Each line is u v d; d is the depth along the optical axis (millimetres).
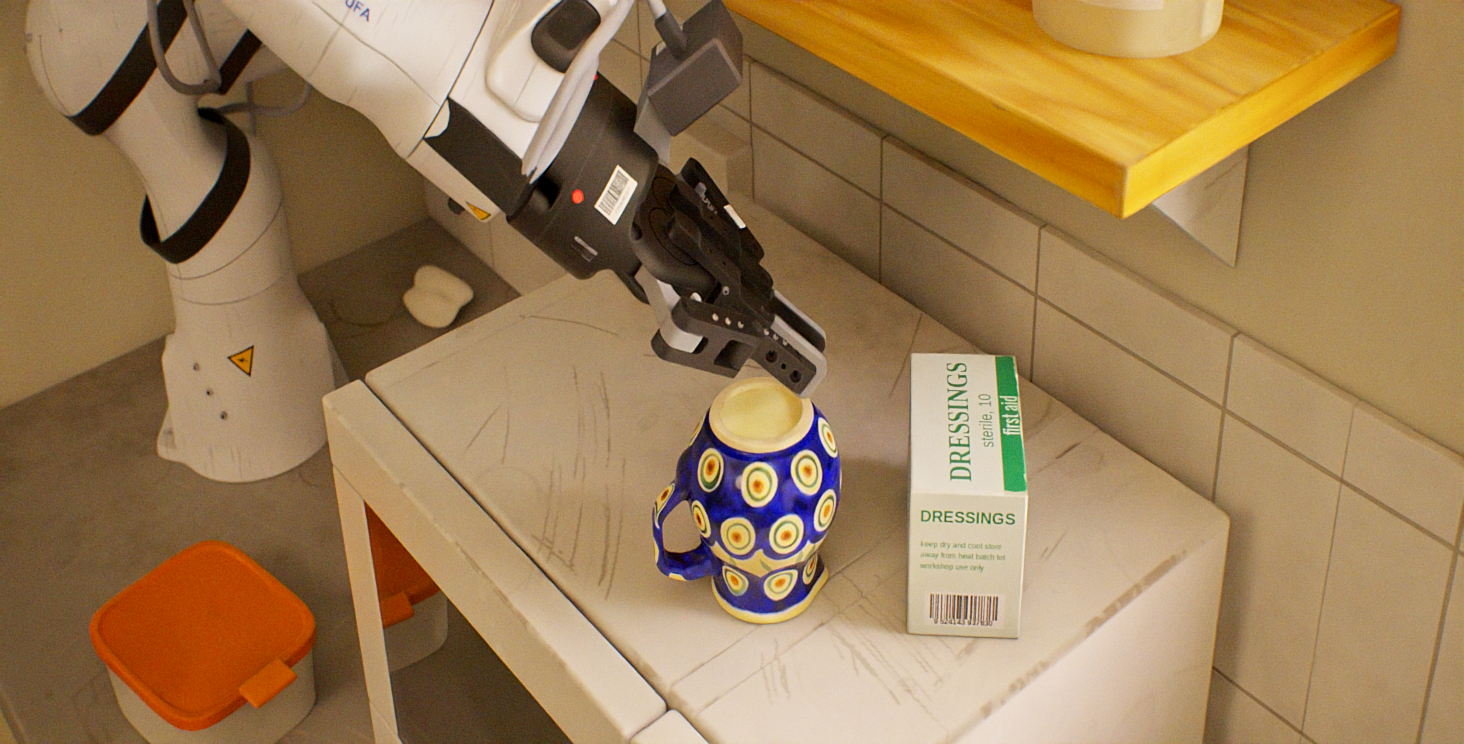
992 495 814
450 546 936
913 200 1134
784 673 839
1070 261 1027
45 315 1572
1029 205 1057
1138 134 709
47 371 1591
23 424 1545
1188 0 757
